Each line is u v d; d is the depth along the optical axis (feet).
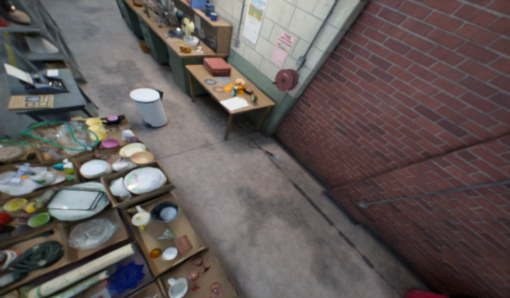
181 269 3.197
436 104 3.837
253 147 8.662
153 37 9.509
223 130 8.936
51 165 3.785
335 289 5.677
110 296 2.630
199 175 7.072
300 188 7.813
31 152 3.829
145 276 3.025
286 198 7.336
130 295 2.850
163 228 3.523
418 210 4.961
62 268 2.864
